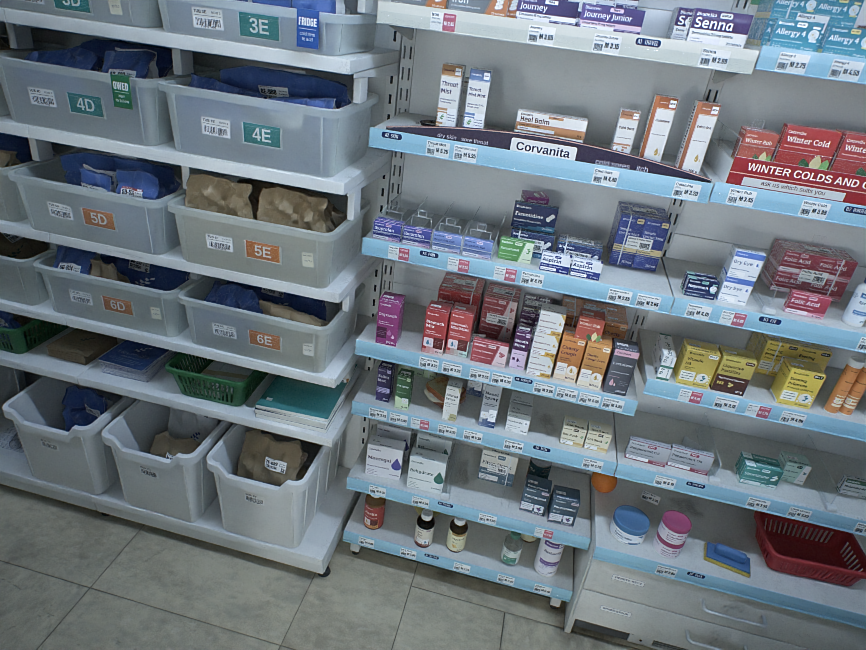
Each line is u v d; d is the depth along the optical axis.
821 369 1.412
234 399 1.722
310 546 1.883
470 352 1.624
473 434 1.655
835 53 1.120
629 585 1.695
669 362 1.451
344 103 1.457
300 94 1.430
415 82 1.553
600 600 1.746
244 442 1.843
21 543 1.925
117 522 2.038
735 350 1.447
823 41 1.122
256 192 1.569
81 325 1.687
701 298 1.384
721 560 1.644
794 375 1.403
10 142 1.676
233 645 1.713
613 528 1.695
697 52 1.139
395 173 1.670
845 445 1.734
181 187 1.645
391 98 1.582
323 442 1.679
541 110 1.515
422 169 1.651
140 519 1.975
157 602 1.801
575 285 1.399
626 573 1.677
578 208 1.603
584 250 1.419
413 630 1.815
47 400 2.005
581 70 1.455
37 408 1.969
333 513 2.010
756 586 1.603
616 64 1.432
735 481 1.591
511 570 1.890
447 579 1.988
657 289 1.401
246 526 1.857
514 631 1.850
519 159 1.300
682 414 1.807
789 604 1.594
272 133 1.309
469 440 1.668
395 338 1.594
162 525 1.963
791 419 1.426
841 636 1.607
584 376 1.523
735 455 1.688
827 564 1.697
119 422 1.851
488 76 1.289
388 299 1.561
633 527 1.658
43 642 1.661
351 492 2.102
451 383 1.642
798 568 1.672
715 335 1.675
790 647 1.664
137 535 2.001
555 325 1.481
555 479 1.939
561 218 1.626
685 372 1.453
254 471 1.842
